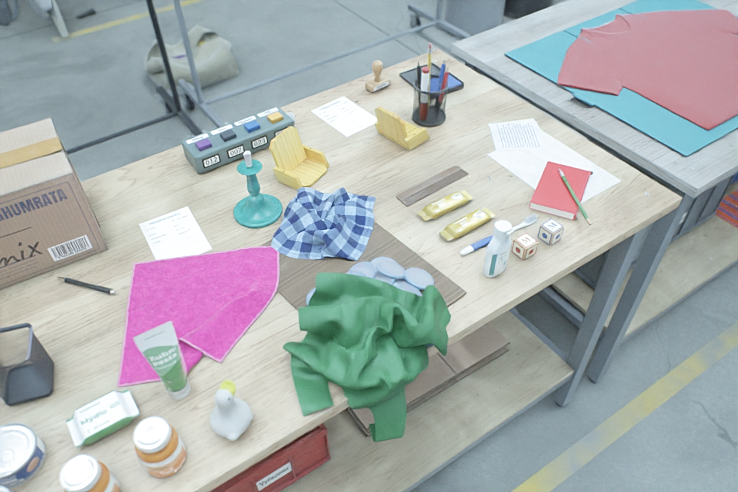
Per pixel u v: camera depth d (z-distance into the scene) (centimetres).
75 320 109.5
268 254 118.5
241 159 141.0
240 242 122.1
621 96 153.4
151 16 253.1
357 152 141.6
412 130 145.7
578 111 150.5
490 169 135.8
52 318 109.9
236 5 396.5
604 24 180.3
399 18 376.7
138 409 96.6
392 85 161.5
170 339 89.9
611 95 153.8
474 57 170.7
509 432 183.9
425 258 117.5
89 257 120.4
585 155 138.3
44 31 378.7
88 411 93.1
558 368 173.8
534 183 131.9
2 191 104.0
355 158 140.0
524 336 181.8
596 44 171.2
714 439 180.4
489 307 108.7
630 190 129.5
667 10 185.4
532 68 164.1
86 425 91.6
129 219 127.8
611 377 196.1
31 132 116.1
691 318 211.4
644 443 180.2
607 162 136.3
